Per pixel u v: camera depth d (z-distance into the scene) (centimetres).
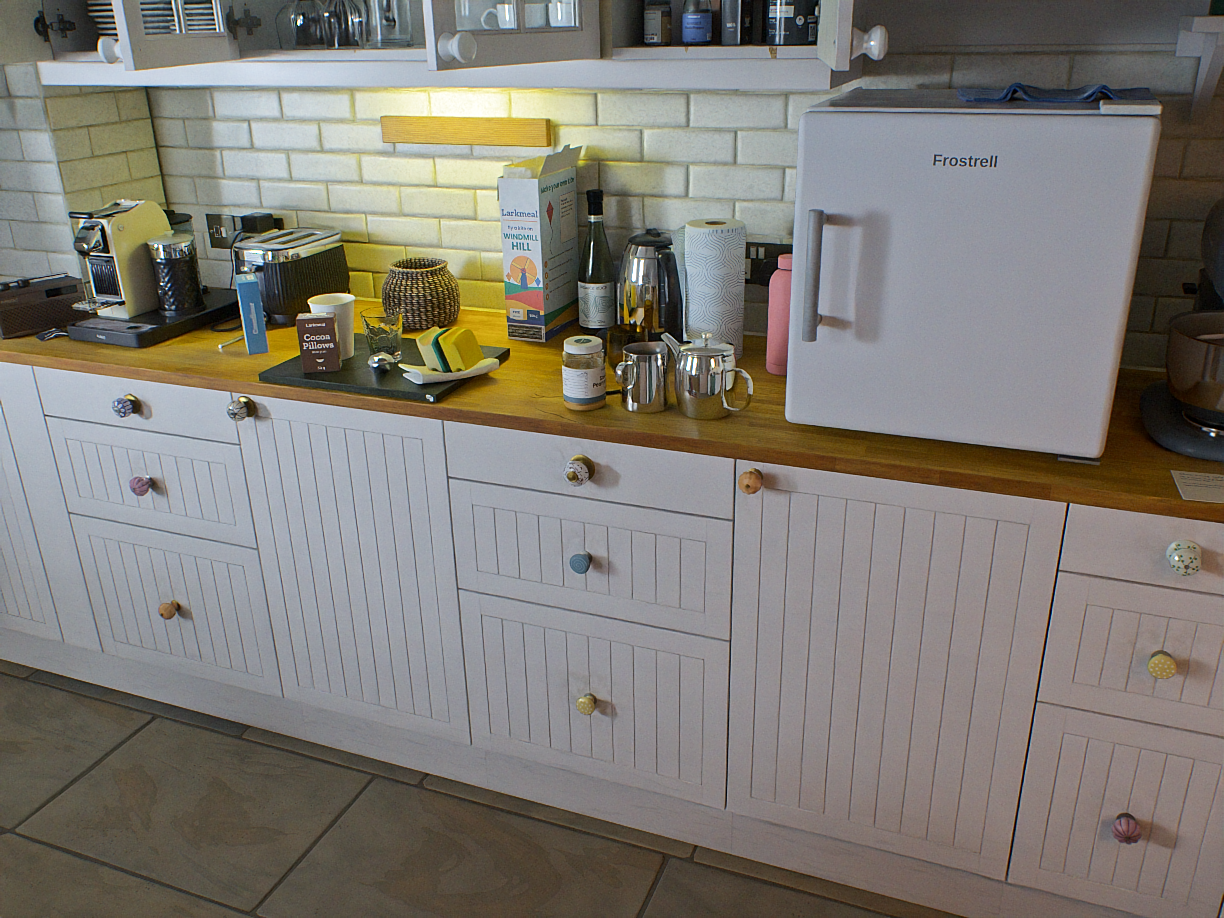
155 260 229.5
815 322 155.0
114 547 237.6
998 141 142.0
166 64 184.4
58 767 239.1
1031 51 185.1
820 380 163.9
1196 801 163.7
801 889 202.0
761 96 204.9
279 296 231.2
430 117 230.3
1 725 253.8
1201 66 172.0
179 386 211.3
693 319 204.5
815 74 171.1
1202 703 157.5
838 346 160.8
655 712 197.2
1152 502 147.3
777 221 212.8
